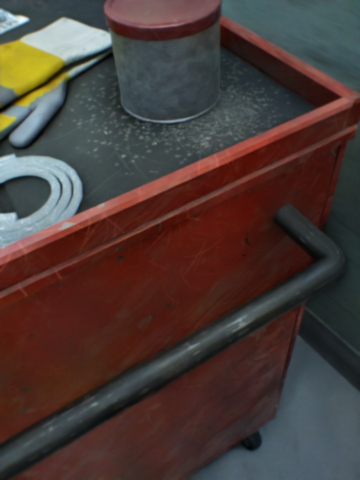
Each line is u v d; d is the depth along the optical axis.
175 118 0.417
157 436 0.649
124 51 0.382
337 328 1.065
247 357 0.639
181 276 0.418
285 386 1.121
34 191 0.369
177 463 0.785
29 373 0.389
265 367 0.708
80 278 0.346
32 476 0.518
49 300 0.343
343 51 0.682
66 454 0.529
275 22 0.762
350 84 0.700
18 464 0.299
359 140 0.740
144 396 0.330
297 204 0.446
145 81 0.392
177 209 0.352
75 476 0.584
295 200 0.439
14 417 0.420
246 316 0.357
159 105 0.407
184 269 0.413
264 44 0.460
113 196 0.359
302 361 1.162
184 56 0.375
